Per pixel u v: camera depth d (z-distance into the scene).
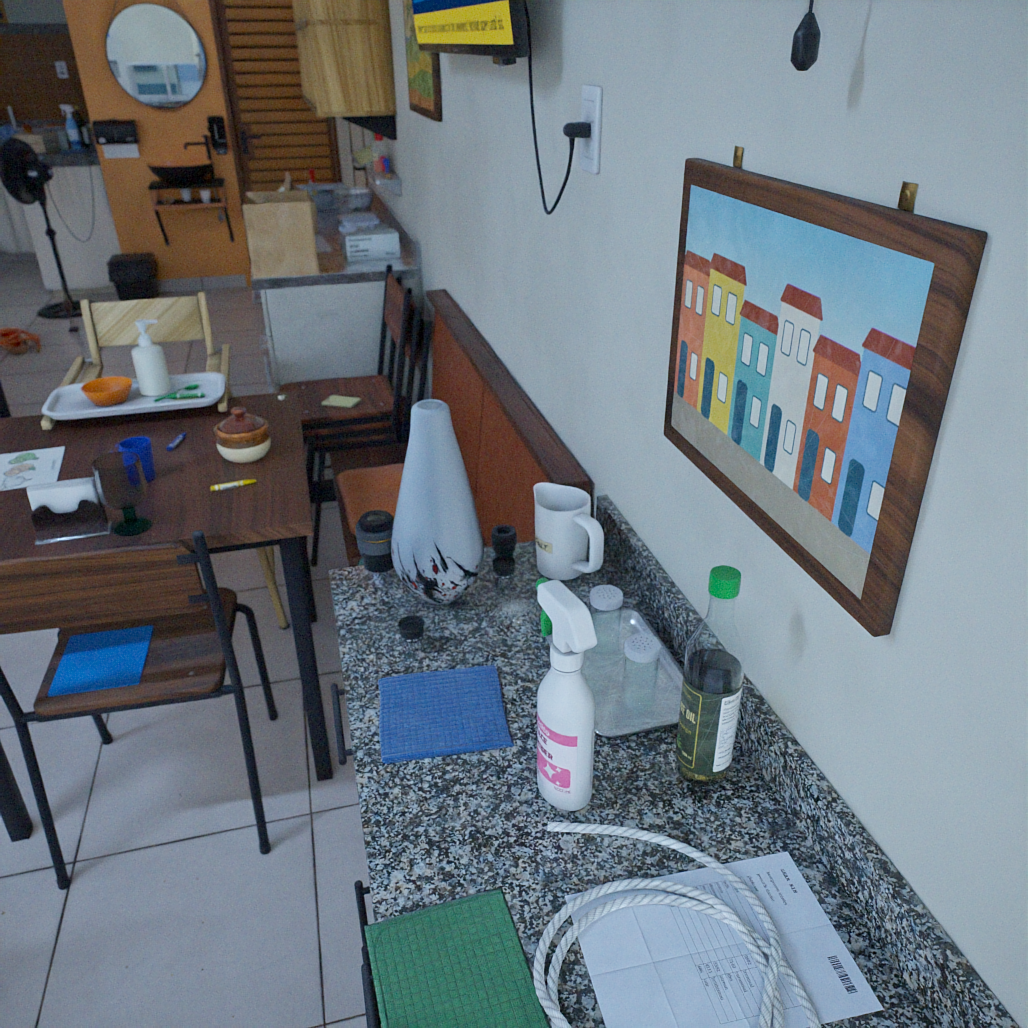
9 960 1.763
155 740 2.305
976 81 0.595
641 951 0.803
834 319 0.748
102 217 6.193
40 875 1.939
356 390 3.064
